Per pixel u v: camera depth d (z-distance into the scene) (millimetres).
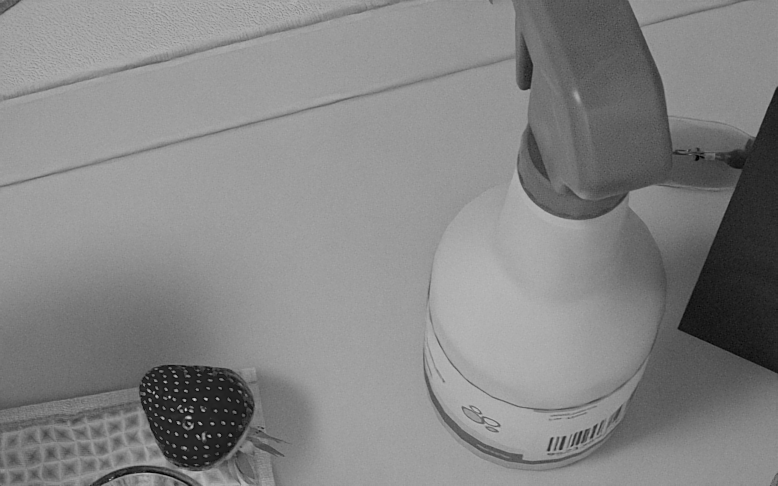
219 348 672
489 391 592
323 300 679
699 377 669
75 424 657
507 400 592
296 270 683
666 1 728
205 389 624
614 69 458
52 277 682
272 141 703
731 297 636
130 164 699
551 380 575
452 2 727
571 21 464
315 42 720
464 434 641
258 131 705
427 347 627
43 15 722
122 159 700
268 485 649
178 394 624
